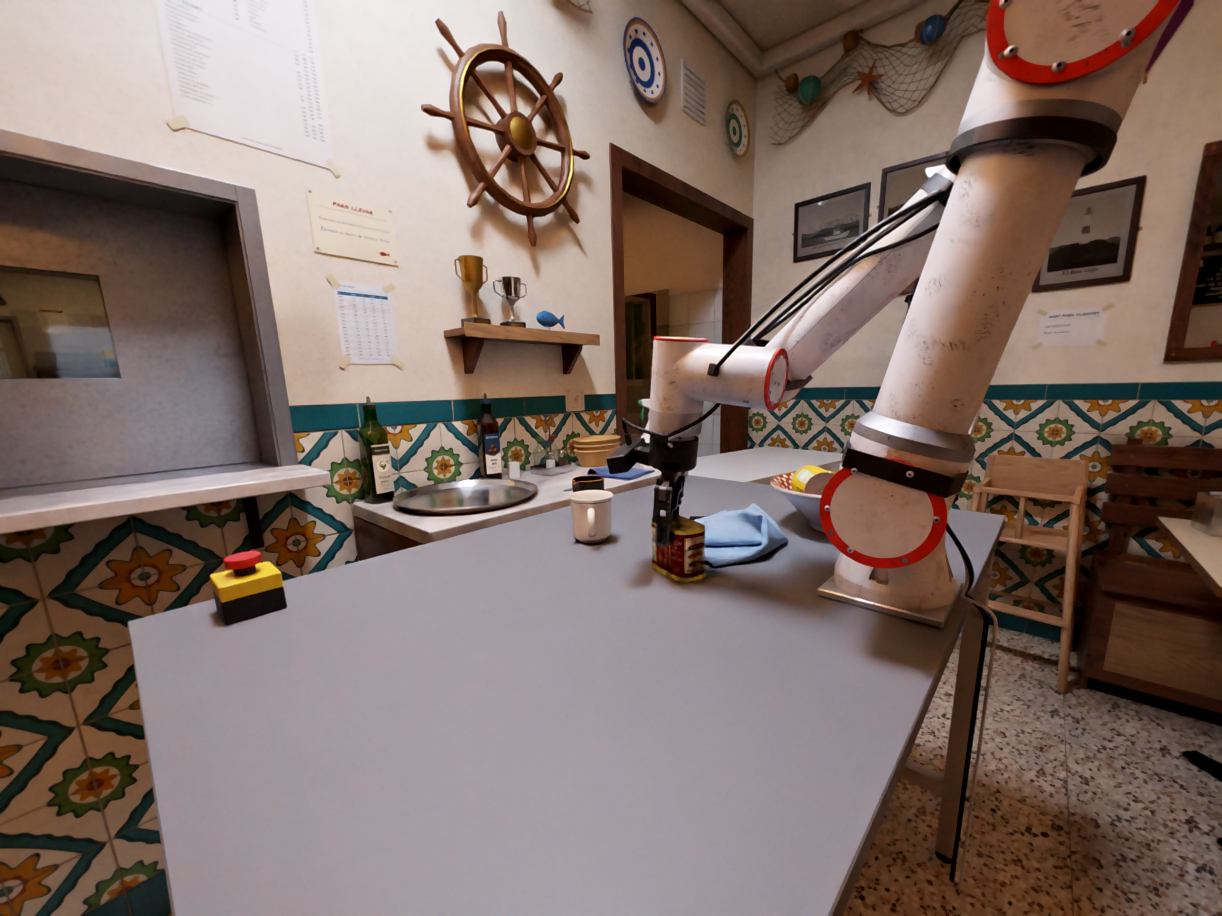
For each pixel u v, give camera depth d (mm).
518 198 1610
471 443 1578
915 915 1085
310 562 1260
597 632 585
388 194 1304
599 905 277
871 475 482
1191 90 1702
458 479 1557
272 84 1092
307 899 284
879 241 587
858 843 311
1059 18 357
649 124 2052
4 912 928
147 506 872
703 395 652
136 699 1036
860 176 2412
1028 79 372
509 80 1486
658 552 766
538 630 593
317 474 1073
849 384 2603
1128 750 1549
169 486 954
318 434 1241
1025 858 1209
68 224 994
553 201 1646
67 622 948
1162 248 1804
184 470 1156
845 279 613
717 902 277
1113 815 1321
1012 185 398
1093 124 366
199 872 301
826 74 2414
